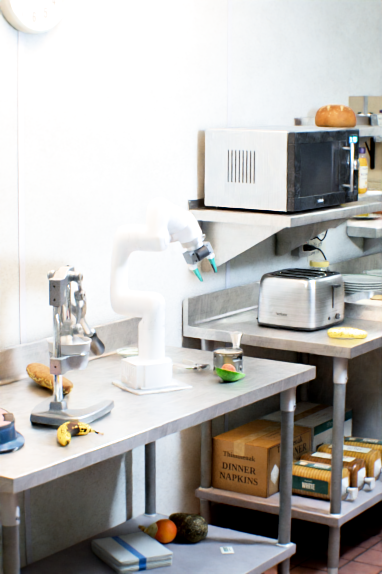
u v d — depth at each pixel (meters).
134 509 4.716
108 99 4.365
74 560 4.193
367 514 5.442
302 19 5.424
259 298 4.850
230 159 4.764
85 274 4.351
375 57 6.038
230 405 3.836
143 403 3.768
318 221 4.763
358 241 6.047
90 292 4.383
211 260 4.201
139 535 4.314
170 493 4.907
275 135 4.644
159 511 4.855
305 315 4.738
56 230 4.202
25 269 4.092
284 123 5.371
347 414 5.358
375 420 5.464
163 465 4.849
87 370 4.190
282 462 4.293
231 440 4.917
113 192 4.438
